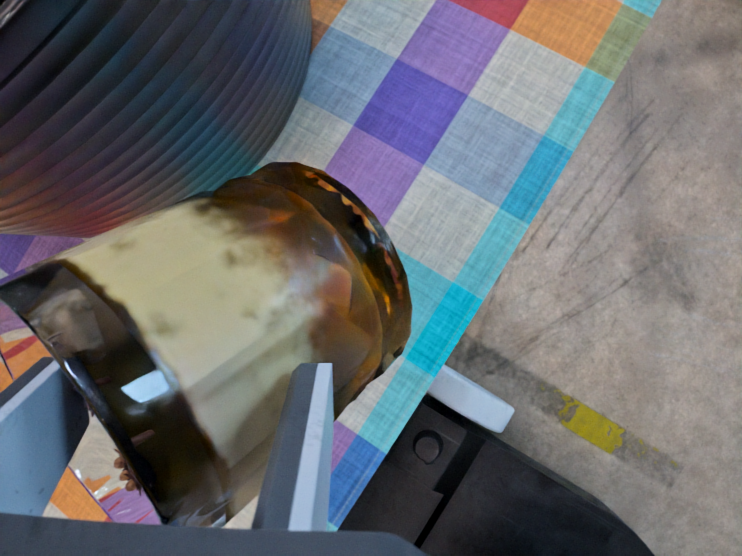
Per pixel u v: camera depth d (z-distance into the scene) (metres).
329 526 0.317
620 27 0.329
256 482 0.130
